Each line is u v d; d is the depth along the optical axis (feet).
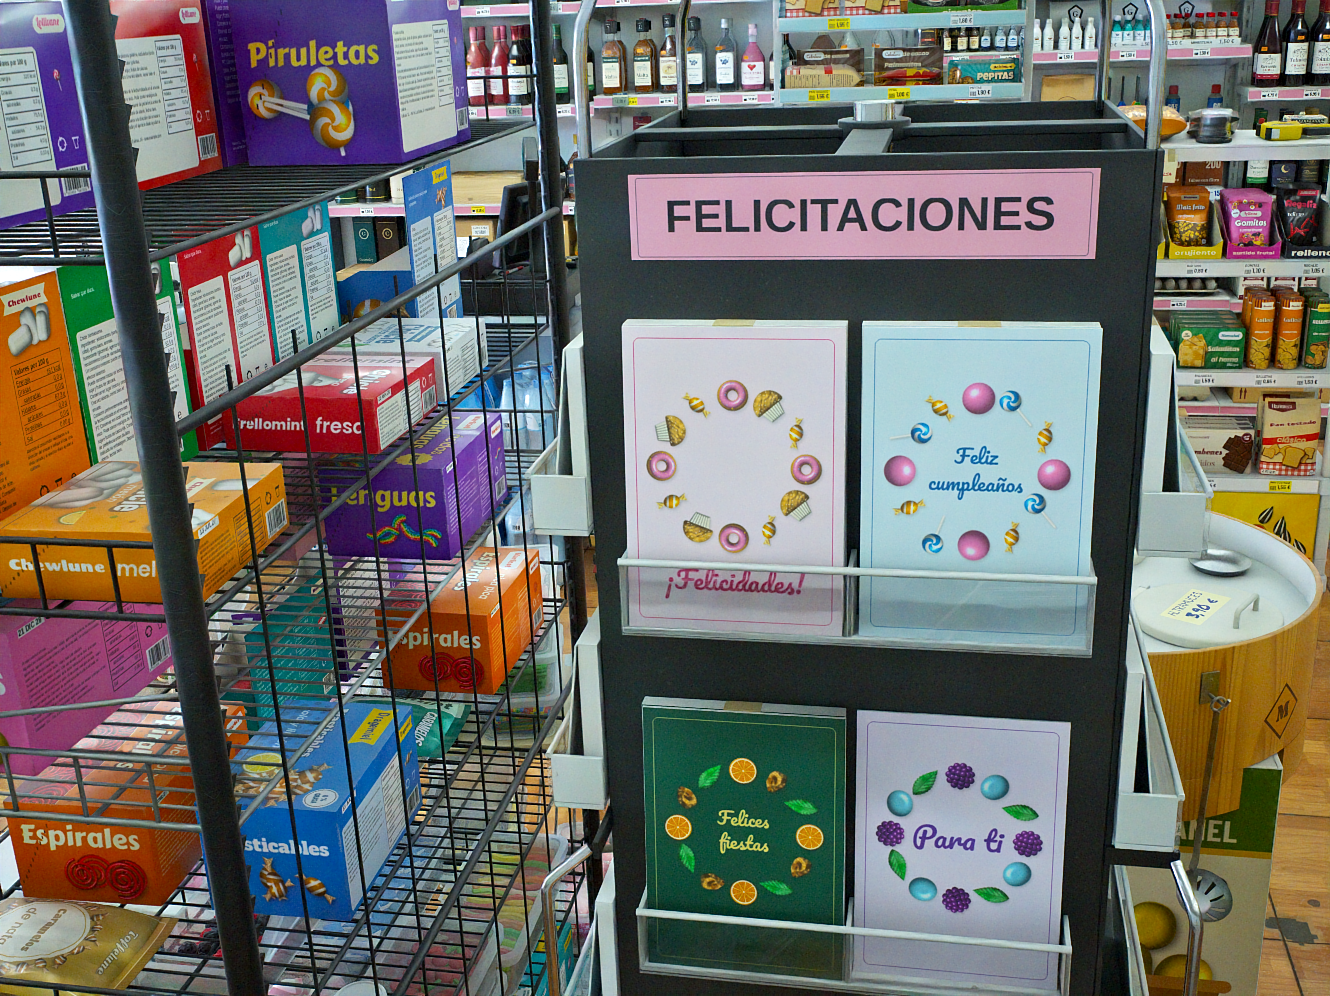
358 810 4.123
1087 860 2.768
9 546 3.244
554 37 18.378
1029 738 2.694
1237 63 17.543
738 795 2.802
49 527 3.228
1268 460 13.242
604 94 18.633
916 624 2.571
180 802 4.284
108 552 3.137
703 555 2.612
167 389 2.879
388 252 20.327
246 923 3.284
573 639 6.261
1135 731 2.638
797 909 2.837
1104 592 2.581
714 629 2.642
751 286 2.519
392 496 4.802
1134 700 2.618
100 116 2.670
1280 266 12.583
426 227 5.336
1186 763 5.935
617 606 2.781
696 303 2.548
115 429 3.857
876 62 13.203
